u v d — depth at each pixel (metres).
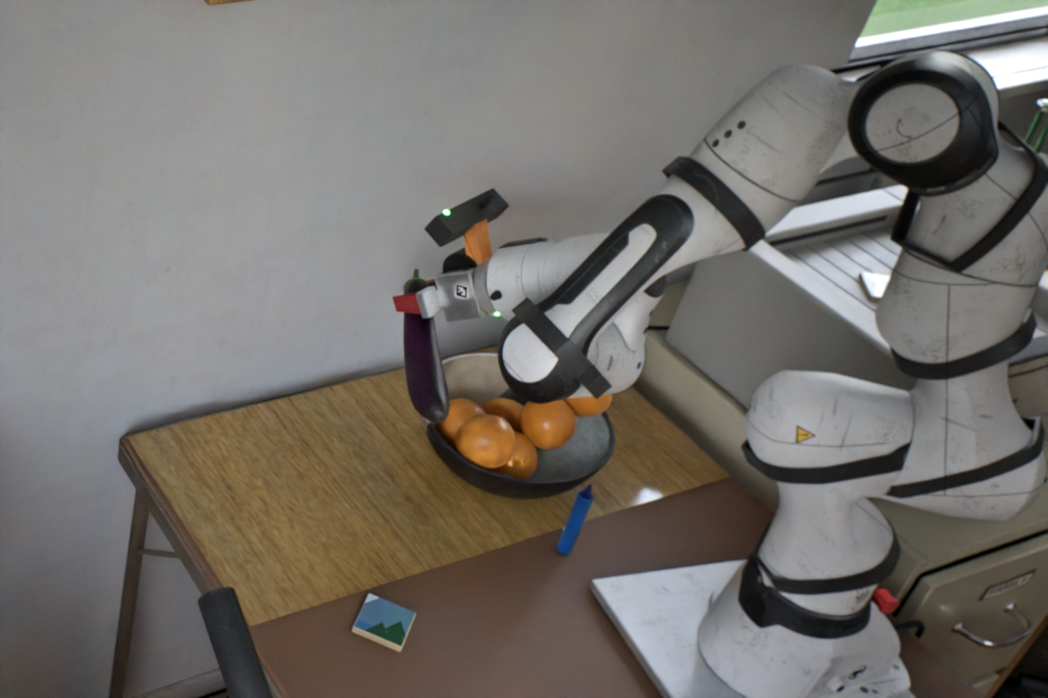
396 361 2.017
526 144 1.855
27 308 1.633
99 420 1.808
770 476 1.391
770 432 1.357
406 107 1.713
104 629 2.095
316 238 1.783
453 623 1.579
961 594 1.796
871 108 1.227
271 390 1.929
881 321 1.325
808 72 1.318
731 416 1.948
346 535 1.672
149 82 1.514
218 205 1.670
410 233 1.859
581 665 1.550
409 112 1.720
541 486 1.673
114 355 1.747
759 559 1.481
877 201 2.021
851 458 1.331
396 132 1.731
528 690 1.513
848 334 1.759
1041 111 2.113
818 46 2.007
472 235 1.589
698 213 1.353
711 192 1.349
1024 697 2.471
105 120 1.518
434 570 1.642
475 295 1.588
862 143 1.238
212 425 1.810
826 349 1.792
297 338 1.886
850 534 1.389
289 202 1.721
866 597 1.438
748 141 1.332
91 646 2.106
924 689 1.580
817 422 1.335
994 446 1.301
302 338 1.891
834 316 1.773
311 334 1.894
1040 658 2.603
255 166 1.659
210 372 1.848
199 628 2.209
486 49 1.714
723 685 1.532
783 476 1.375
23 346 1.667
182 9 1.475
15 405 1.722
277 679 1.488
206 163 1.621
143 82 1.510
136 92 1.514
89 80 1.477
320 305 1.866
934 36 2.276
